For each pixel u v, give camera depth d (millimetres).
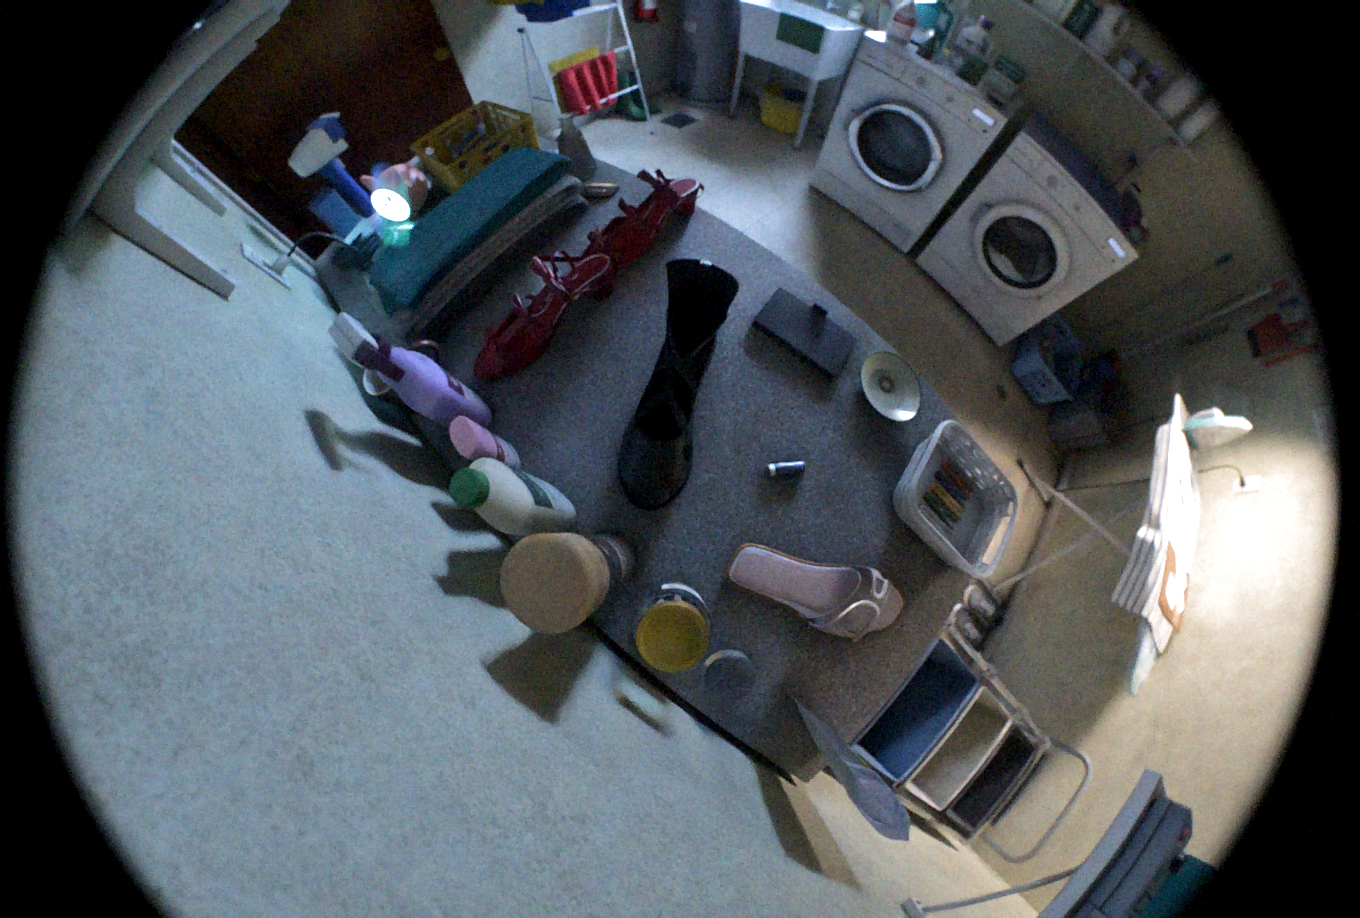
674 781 257
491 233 416
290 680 88
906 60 641
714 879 157
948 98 667
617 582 316
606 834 153
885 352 467
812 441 471
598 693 319
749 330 492
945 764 625
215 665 59
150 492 59
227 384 143
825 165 1400
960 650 1282
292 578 126
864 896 196
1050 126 610
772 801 325
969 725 657
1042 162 600
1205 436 424
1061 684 758
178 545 66
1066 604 956
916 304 1507
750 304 498
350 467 257
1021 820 525
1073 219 660
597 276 437
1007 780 540
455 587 278
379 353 244
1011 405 1442
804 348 472
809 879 199
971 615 1304
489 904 72
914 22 512
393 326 418
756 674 432
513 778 150
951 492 450
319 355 334
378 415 400
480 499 256
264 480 144
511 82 1124
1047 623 1001
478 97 1087
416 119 901
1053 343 1410
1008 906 254
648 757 270
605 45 1208
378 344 262
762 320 477
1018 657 1041
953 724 558
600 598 238
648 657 320
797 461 456
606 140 1670
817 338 474
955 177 957
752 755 432
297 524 154
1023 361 1361
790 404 478
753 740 418
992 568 381
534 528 328
